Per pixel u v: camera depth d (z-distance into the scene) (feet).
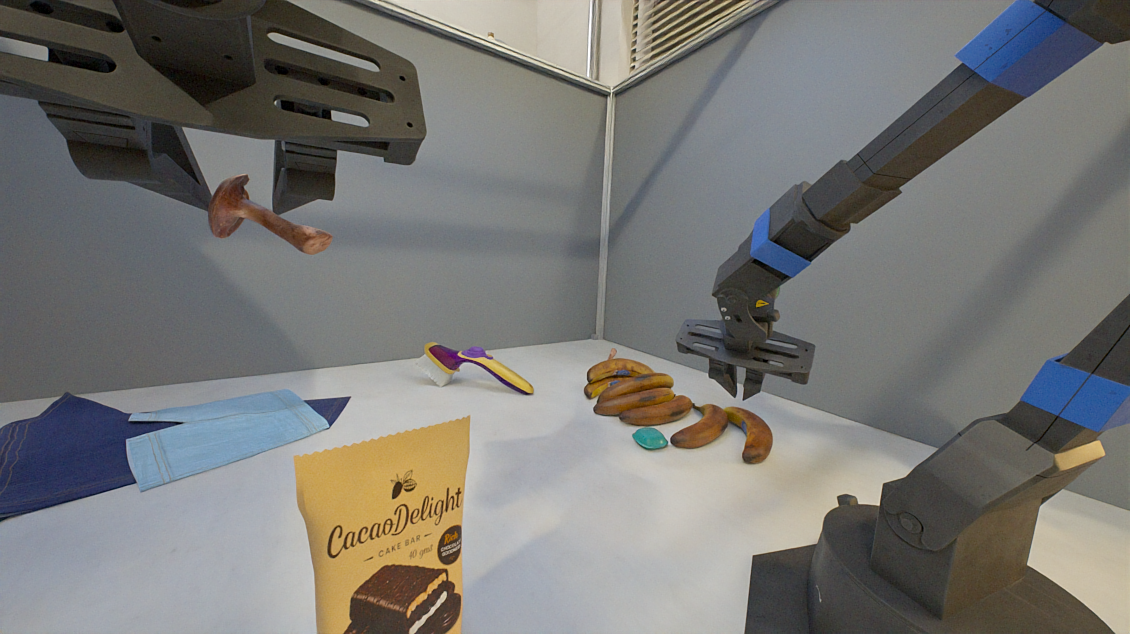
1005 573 0.668
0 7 0.318
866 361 1.993
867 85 1.948
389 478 0.542
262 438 1.588
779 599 0.889
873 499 1.345
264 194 2.330
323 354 2.619
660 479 1.420
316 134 0.448
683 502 1.287
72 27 0.342
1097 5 0.494
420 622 0.581
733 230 2.637
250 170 2.279
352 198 2.597
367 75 0.507
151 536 1.046
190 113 0.379
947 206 1.708
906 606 0.629
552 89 3.352
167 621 0.810
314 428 1.685
